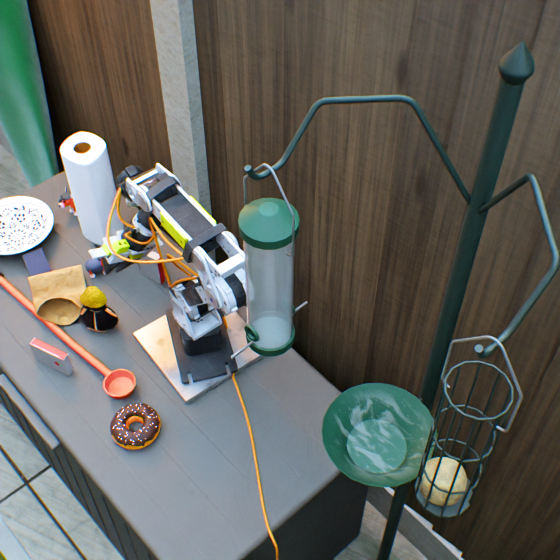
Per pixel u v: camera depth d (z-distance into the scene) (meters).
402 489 1.549
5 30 2.169
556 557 1.672
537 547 1.698
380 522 2.209
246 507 1.623
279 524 1.606
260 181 1.762
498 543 1.827
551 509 1.575
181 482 1.656
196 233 1.508
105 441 1.713
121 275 2.005
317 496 1.663
